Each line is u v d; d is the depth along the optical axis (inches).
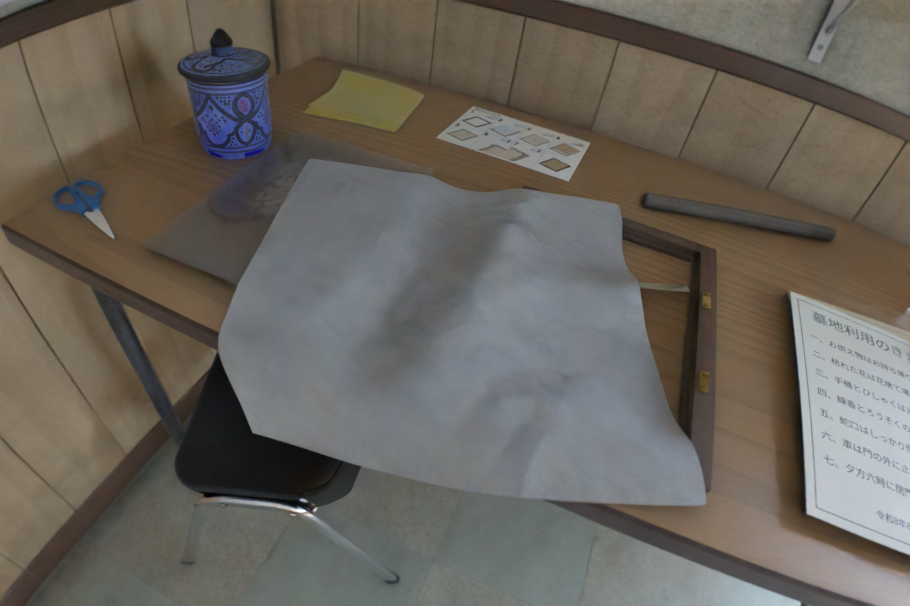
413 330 17.36
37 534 31.35
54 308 27.86
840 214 28.88
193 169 23.78
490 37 31.20
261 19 35.14
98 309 31.16
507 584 37.73
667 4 26.07
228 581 35.35
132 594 33.51
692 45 26.63
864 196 27.56
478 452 14.69
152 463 41.07
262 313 17.13
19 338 26.14
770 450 15.80
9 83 20.64
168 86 29.95
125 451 38.16
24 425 28.15
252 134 24.16
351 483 25.88
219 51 21.87
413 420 15.16
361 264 19.40
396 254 20.50
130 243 19.46
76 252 18.73
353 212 21.73
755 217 25.59
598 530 41.63
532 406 15.29
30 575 31.21
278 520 39.22
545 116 33.13
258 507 27.07
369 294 18.61
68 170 25.65
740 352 19.00
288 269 18.67
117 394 35.37
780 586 12.96
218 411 30.56
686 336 19.08
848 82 24.41
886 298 23.09
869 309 22.20
